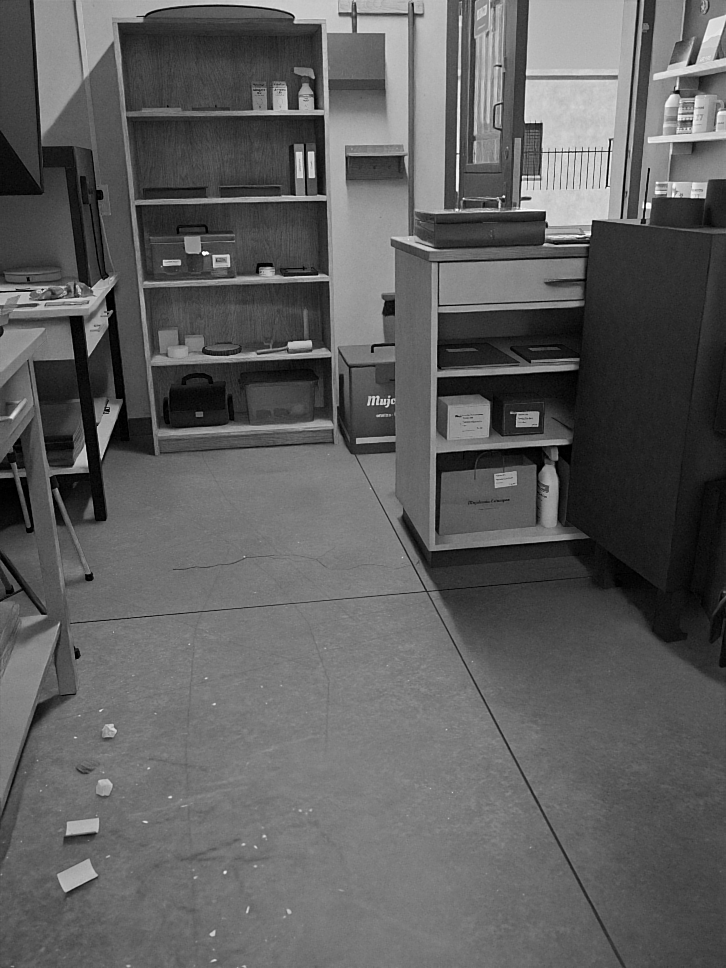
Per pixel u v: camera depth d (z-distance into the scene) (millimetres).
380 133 3882
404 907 1468
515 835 1621
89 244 3352
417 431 2676
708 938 1398
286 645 2286
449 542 2645
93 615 2460
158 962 1374
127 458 3814
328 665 2190
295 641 2304
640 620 2378
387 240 4038
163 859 1580
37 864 1574
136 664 2210
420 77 3833
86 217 3322
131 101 3676
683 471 2074
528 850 1585
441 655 2225
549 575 2649
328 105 3492
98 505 3106
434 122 3903
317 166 3839
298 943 1403
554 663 2180
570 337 2918
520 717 1969
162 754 1866
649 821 1650
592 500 2464
